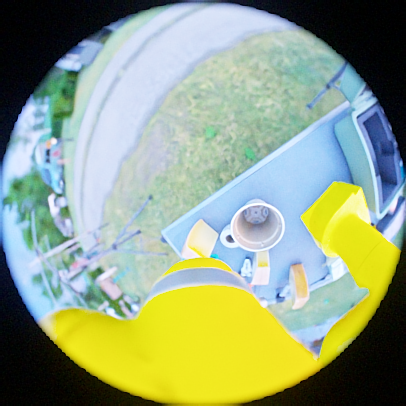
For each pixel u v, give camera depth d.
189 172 0.948
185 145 0.889
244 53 0.397
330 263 0.166
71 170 3.112
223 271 0.065
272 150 0.655
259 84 0.508
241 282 0.058
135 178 1.230
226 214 0.287
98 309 7.231
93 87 1.221
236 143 0.742
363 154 0.063
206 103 0.711
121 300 4.466
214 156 0.831
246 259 0.289
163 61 0.634
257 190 0.242
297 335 1.032
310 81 0.308
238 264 0.317
